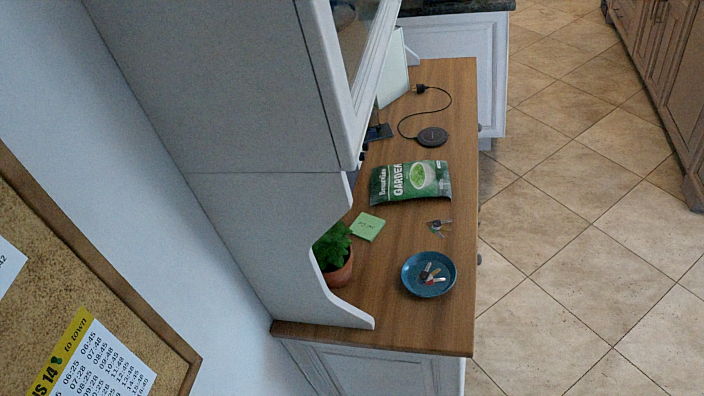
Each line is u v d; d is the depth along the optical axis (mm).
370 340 992
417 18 2079
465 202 1215
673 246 1878
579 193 2210
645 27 2499
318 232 773
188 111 626
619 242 1962
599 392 1541
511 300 1891
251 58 538
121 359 589
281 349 1138
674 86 2142
